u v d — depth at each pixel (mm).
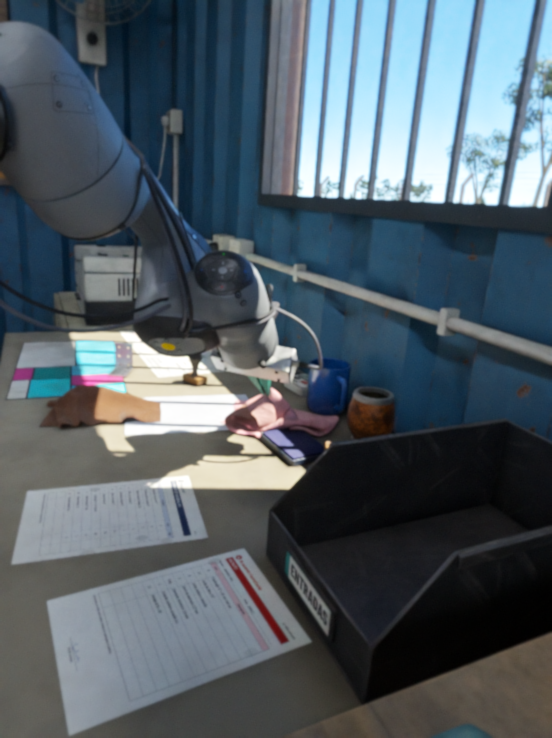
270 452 851
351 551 615
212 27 1699
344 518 631
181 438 878
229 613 515
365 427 873
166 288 665
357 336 1115
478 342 762
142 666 451
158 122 2191
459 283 837
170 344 685
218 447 856
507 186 739
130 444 845
